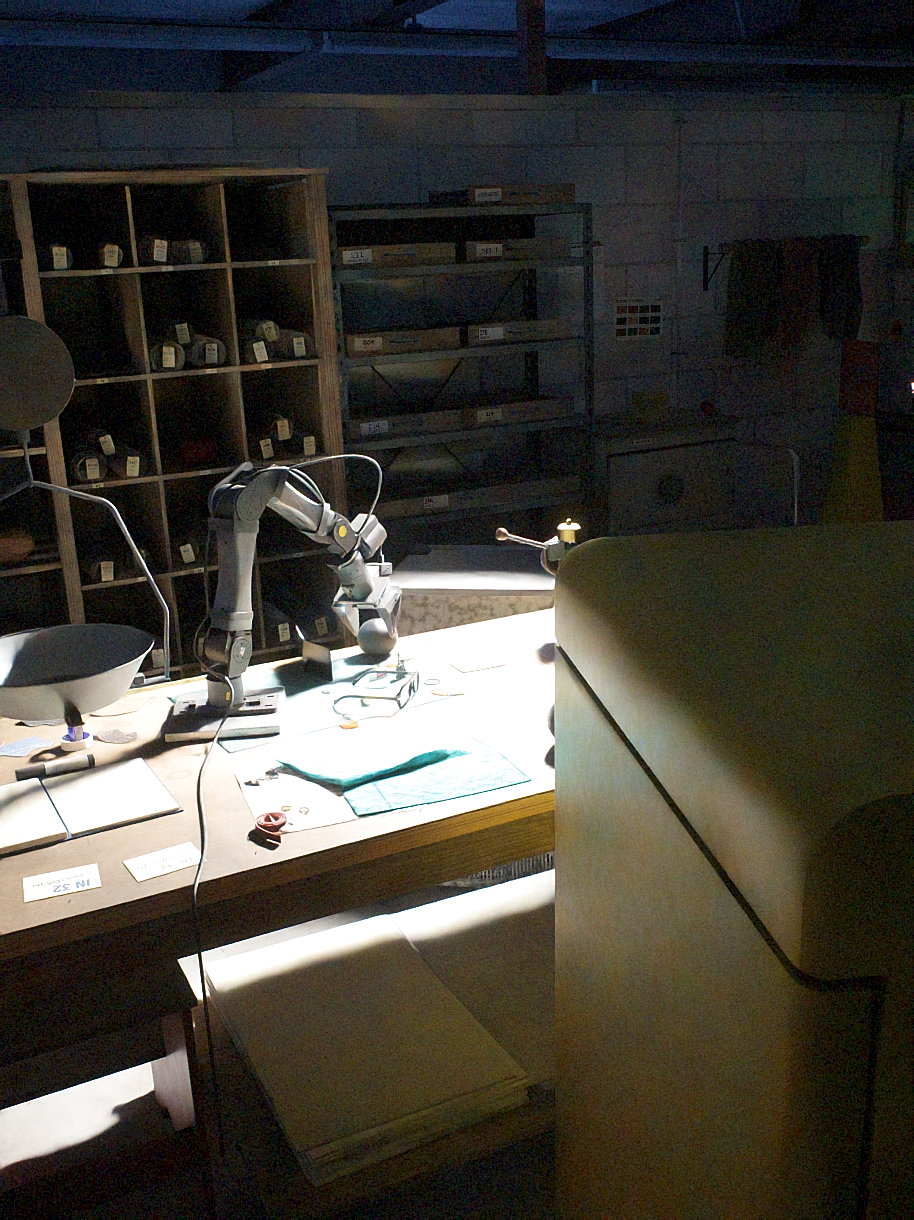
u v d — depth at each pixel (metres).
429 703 2.277
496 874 3.309
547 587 3.015
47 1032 1.985
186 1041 2.087
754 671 1.067
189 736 2.149
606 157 4.729
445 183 4.460
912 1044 0.868
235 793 1.935
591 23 7.769
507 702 2.264
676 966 1.143
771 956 0.901
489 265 4.136
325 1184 2.015
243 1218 2.217
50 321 3.959
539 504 4.448
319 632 4.021
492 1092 2.134
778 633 1.167
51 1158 2.388
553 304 4.777
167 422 4.204
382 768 1.963
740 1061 0.983
